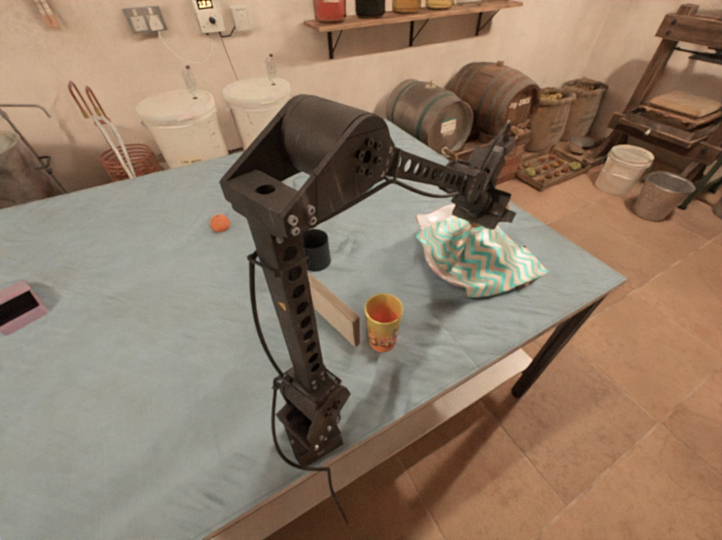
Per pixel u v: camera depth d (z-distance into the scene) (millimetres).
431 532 1145
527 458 1304
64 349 760
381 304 726
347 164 268
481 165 641
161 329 795
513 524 1158
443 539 1134
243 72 1777
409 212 1113
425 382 696
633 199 2526
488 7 2017
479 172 575
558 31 2704
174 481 575
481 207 709
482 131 2381
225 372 716
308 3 1727
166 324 805
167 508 548
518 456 1307
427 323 800
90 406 667
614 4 2794
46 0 1292
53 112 1504
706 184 2410
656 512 1178
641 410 1426
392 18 1777
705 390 1485
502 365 1326
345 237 1026
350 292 870
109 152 1704
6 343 772
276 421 643
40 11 1288
